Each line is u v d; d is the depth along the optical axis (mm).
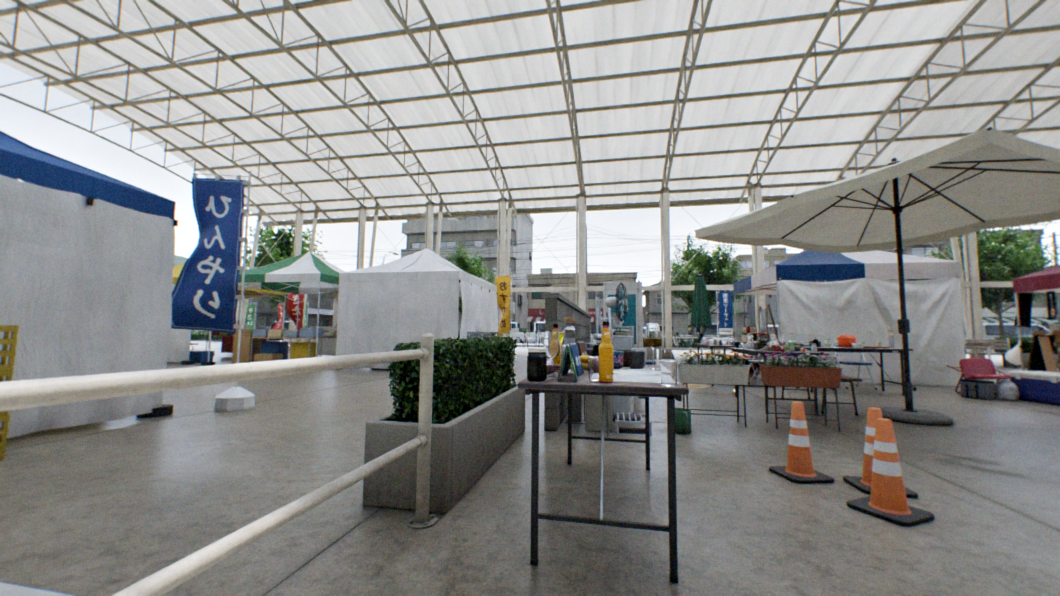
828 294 7962
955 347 7501
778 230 5879
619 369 2091
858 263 7921
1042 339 9324
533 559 1596
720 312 14533
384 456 1621
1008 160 3833
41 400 647
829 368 3893
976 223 5194
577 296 16033
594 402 3800
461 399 2444
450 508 2084
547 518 1601
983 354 12863
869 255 8518
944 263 7640
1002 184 4480
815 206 5391
